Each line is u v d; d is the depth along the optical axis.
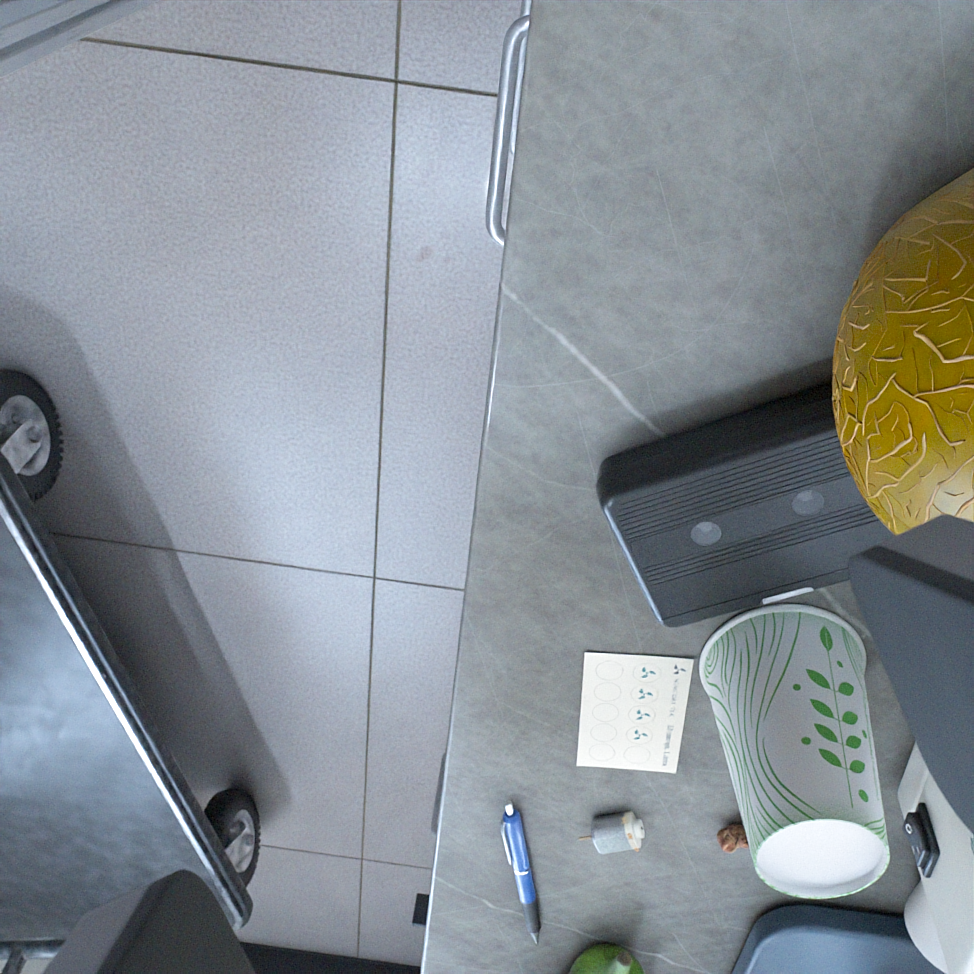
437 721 1.888
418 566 1.671
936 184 0.352
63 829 1.687
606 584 0.470
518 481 0.441
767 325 0.388
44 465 1.491
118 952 0.058
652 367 0.403
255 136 1.278
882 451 0.299
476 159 1.272
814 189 0.357
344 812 2.073
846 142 0.347
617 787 0.554
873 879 0.405
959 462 0.274
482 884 0.618
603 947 0.631
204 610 1.771
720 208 0.363
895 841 0.561
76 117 1.283
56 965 0.060
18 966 1.789
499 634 0.495
